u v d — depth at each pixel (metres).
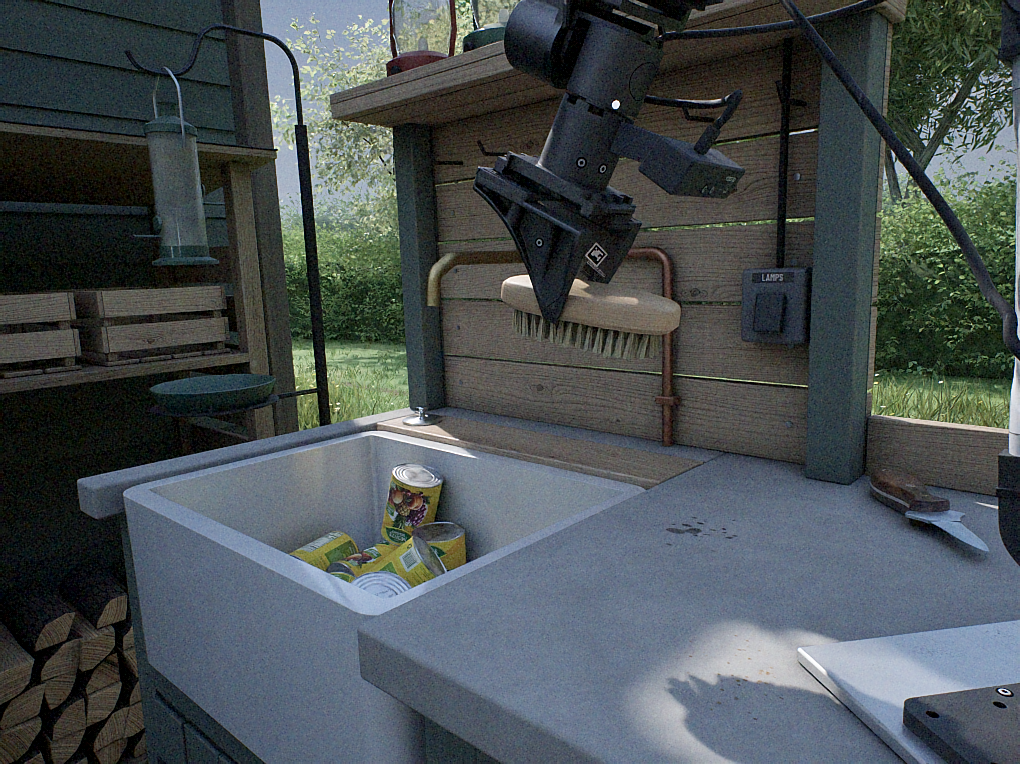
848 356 0.800
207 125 1.996
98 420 1.865
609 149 0.534
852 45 0.754
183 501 0.974
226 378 1.343
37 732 1.479
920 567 0.608
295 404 1.970
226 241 2.065
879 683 0.432
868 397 0.848
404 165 1.251
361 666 0.544
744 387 0.942
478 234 1.227
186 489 0.976
